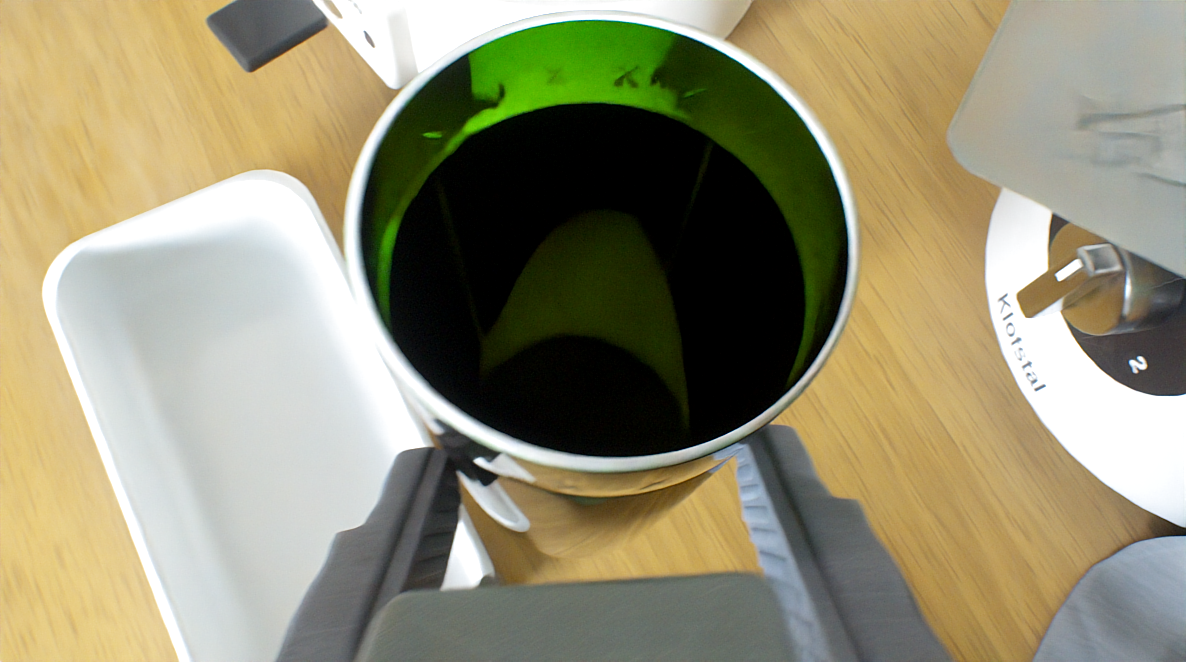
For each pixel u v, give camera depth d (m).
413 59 0.338
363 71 0.365
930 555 0.319
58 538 0.301
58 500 0.305
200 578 0.288
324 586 0.139
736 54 0.152
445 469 0.180
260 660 0.287
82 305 0.304
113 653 0.291
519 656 0.066
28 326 0.323
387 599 0.136
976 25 0.392
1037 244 0.309
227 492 0.304
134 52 0.360
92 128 0.349
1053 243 0.270
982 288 0.352
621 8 0.300
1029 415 0.337
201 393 0.313
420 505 0.164
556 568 0.309
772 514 0.154
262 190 0.313
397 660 0.067
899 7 0.392
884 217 0.359
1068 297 0.257
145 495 0.280
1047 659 0.307
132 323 0.319
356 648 0.125
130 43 0.362
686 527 0.316
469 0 0.296
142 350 0.317
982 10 0.394
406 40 0.326
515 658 0.066
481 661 0.066
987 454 0.331
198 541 0.295
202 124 0.352
